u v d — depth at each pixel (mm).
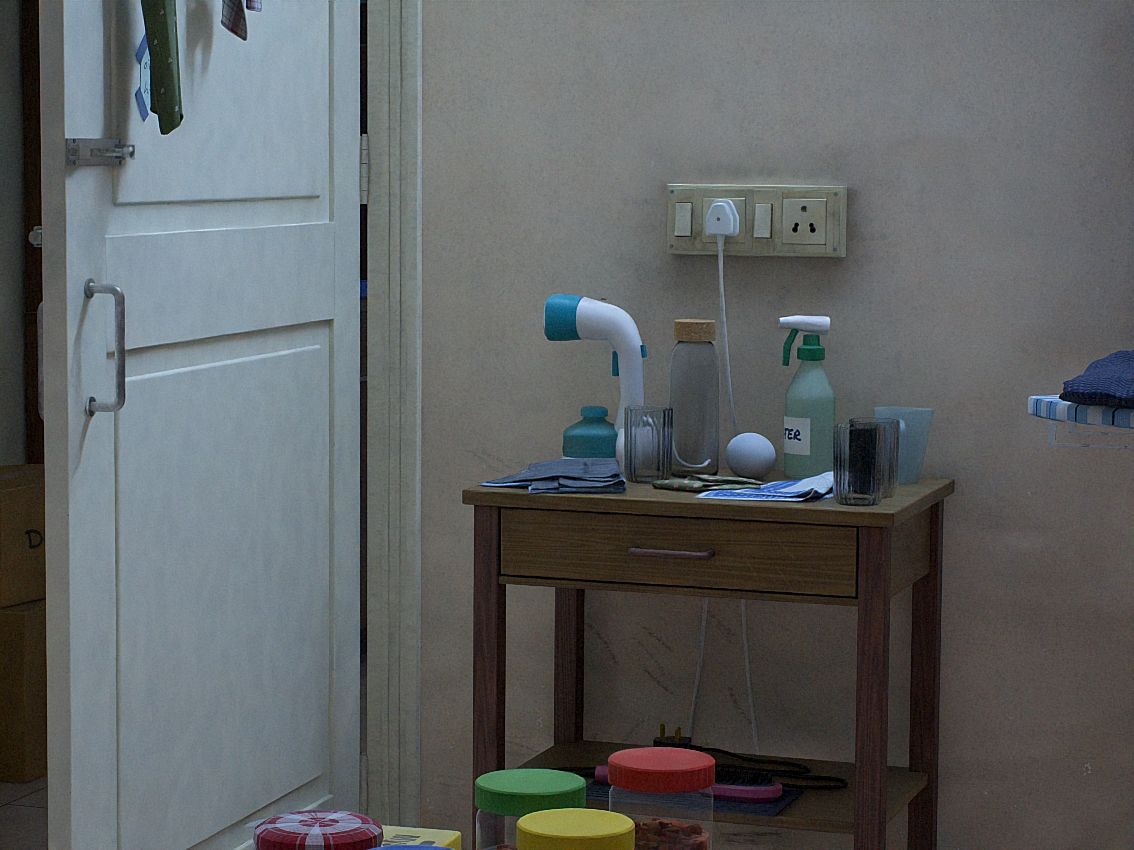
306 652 3952
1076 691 3796
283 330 3845
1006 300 3779
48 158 3205
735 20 3870
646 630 3997
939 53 3779
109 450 3353
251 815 3803
